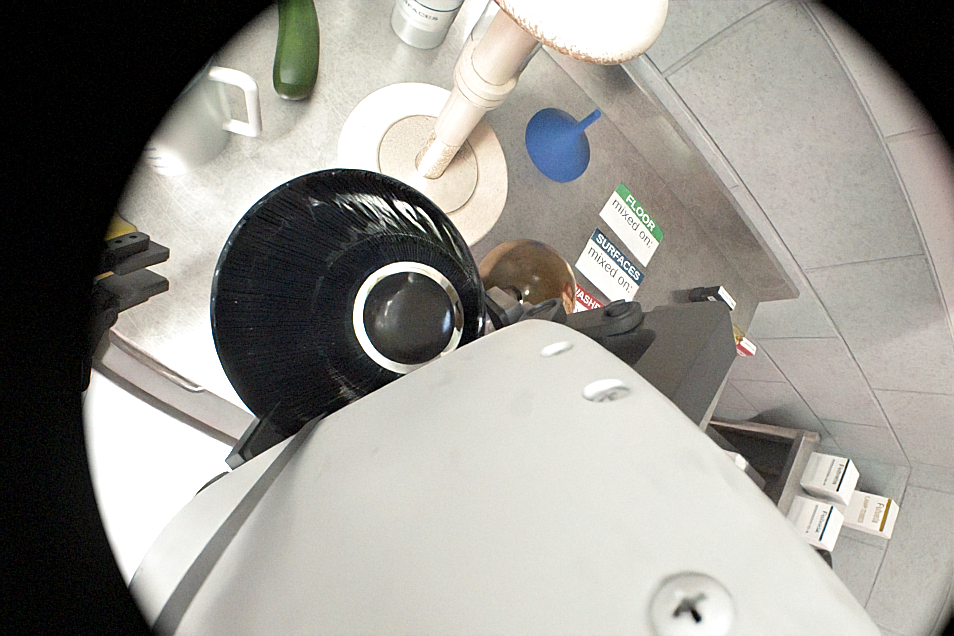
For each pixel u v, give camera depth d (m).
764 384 1.102
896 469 1.081
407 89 0.409
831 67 0.367
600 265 0.580
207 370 0.361
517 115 0.503
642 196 0.612
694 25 0.408
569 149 0.505
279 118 0.373
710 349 0.080
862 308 0.659
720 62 0.433
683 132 0.541
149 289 0.204
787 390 1.063
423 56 0.438
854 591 1.006
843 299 0.667
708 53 0.430
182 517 0.068
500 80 0.265
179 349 0.347
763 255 0.660
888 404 0.859
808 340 0.825
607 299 0.591
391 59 0.421
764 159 0.520
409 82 0.434
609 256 0.587
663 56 0.462
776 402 1.160
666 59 0.464
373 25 0.406
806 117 0.437
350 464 0.051
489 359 0.070
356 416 0.070
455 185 0.442
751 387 1.160
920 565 0.908
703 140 0.545
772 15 0.352
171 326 0.342
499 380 0.059
